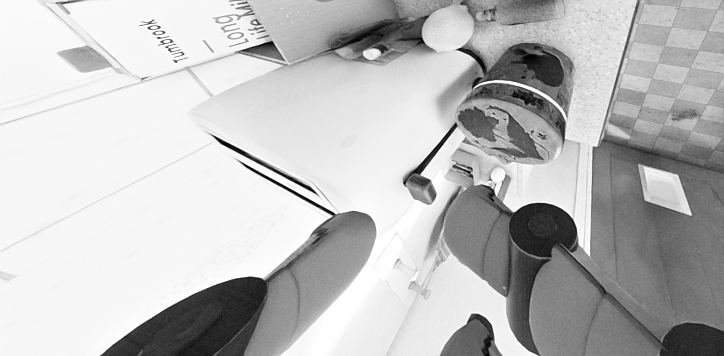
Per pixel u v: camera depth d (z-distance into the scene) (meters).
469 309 0.826
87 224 0.226
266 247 0.378
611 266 0.941
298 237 0.423
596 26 0.233
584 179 1.278
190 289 0.303
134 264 0.259
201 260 0.309
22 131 0.192
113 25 0.157
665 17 1.053
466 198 0.058
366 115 0.186
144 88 0.244
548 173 1.319
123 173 0.240
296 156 0.154
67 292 0.225
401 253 0.705
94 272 0.237
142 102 0.244
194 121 0.211
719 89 1.122
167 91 0.258
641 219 1.109
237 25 0.212
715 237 1.043
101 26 0.154
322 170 0.149
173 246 0.284
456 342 0.050
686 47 1.083
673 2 1.013
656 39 1.114
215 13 0.199
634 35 1.142
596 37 0.239
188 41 0.187
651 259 0.969
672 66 1.149
